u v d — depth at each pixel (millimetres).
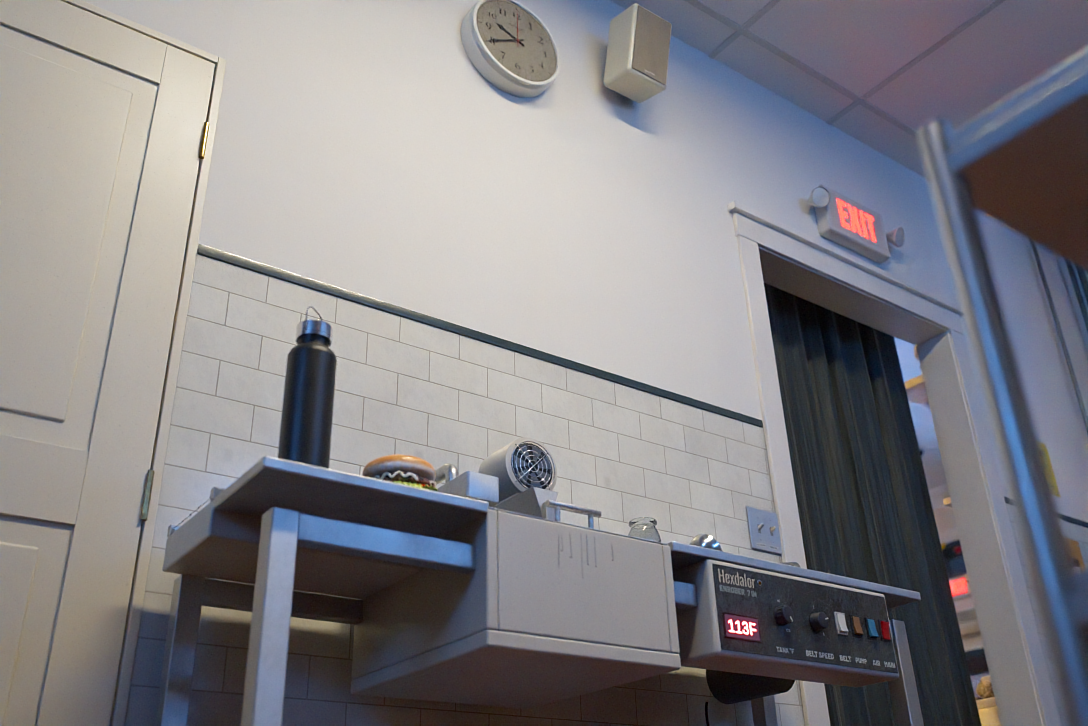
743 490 2691
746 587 1822
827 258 3386
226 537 1502
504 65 2713
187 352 1905
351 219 2265
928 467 9122
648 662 1629
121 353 1827
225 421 1895
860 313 3581
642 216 2902
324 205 2236
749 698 2170
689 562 1822
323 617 1775
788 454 2844
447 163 2517
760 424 2838
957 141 744
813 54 3489
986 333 679
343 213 2259
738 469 2712
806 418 3375
